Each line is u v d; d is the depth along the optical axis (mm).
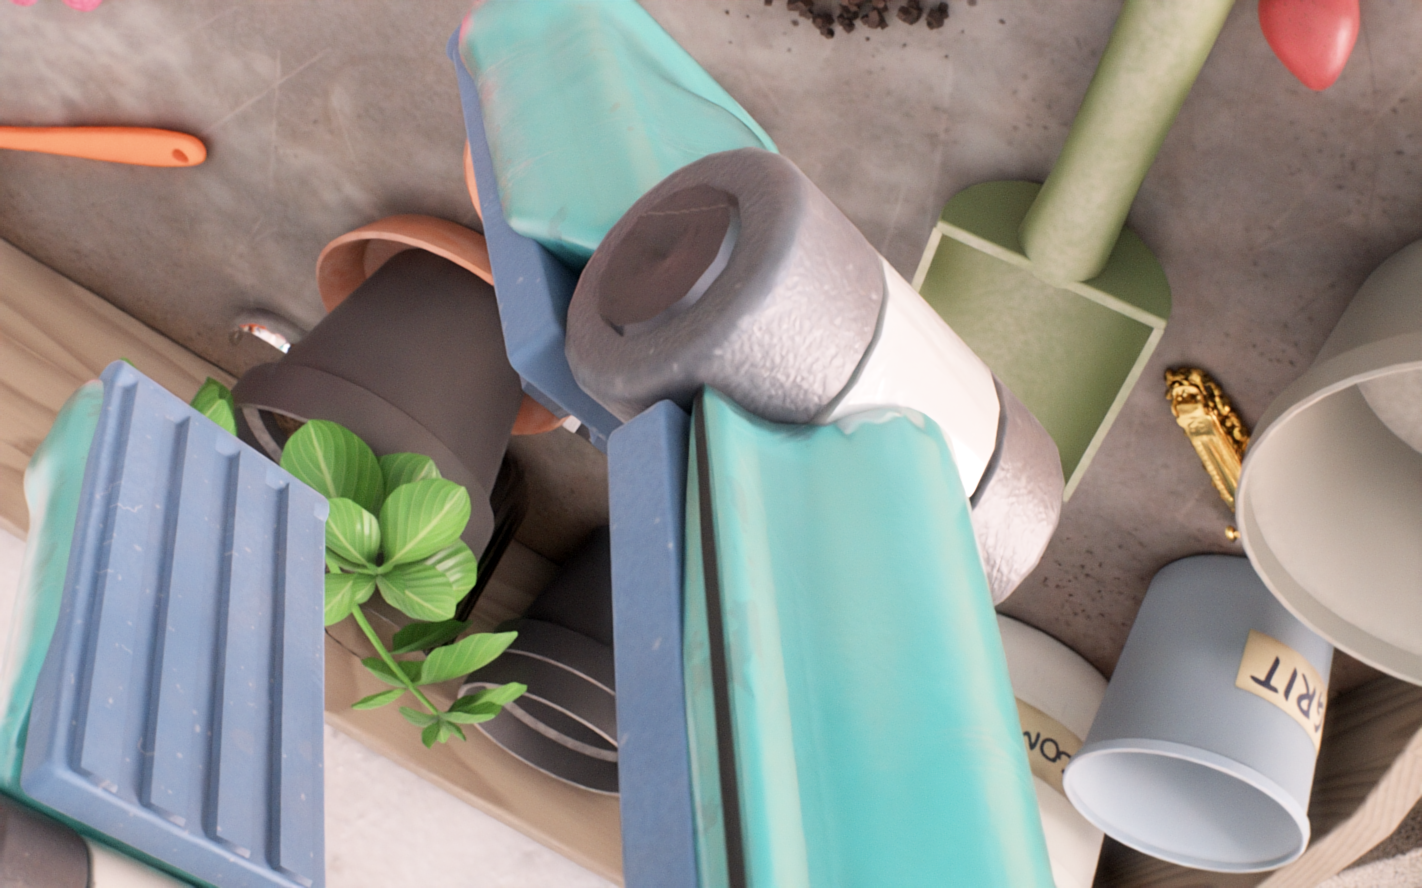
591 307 77
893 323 75
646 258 76
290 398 524
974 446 79
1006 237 414
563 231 85
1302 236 410
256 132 581
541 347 82
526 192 89
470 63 106
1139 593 583
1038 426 86
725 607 61
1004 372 484
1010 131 427
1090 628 618
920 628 65
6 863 92
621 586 66
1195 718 497
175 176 632
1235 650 511
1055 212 394
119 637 106
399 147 552
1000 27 399
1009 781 61
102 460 117
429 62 507
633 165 86
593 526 727
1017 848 59
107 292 748
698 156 92
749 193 74
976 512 80
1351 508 440
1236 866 540
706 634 61
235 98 569
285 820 109
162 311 739
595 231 83
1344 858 540
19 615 109
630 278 75
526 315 83
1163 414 495
